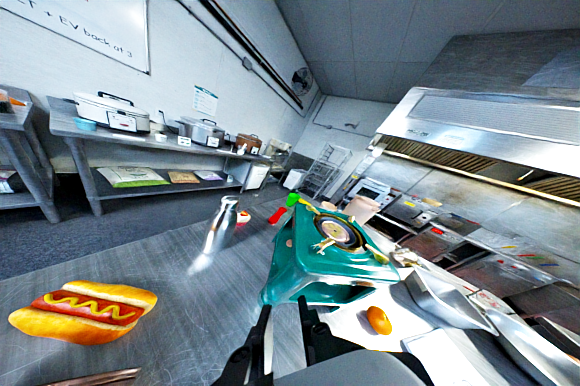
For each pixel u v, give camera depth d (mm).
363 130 2560
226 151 1469
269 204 695
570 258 1574
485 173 1847
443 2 920
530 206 1708
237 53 1365
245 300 267
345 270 198
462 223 1694
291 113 2535
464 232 1628
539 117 930
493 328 333
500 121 1017
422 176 2215
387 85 1900
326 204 886
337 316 298
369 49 1459
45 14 688
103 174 1025
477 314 367
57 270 216
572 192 1435
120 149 1204
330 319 288
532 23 868
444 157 1883
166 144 954
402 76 1654
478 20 943
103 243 793
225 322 227
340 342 63
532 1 787
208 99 1438
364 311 331
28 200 700
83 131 677
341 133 2783
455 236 1577
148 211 1122
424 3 958
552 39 865
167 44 1022
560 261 1613
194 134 1219
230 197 273
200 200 1513
